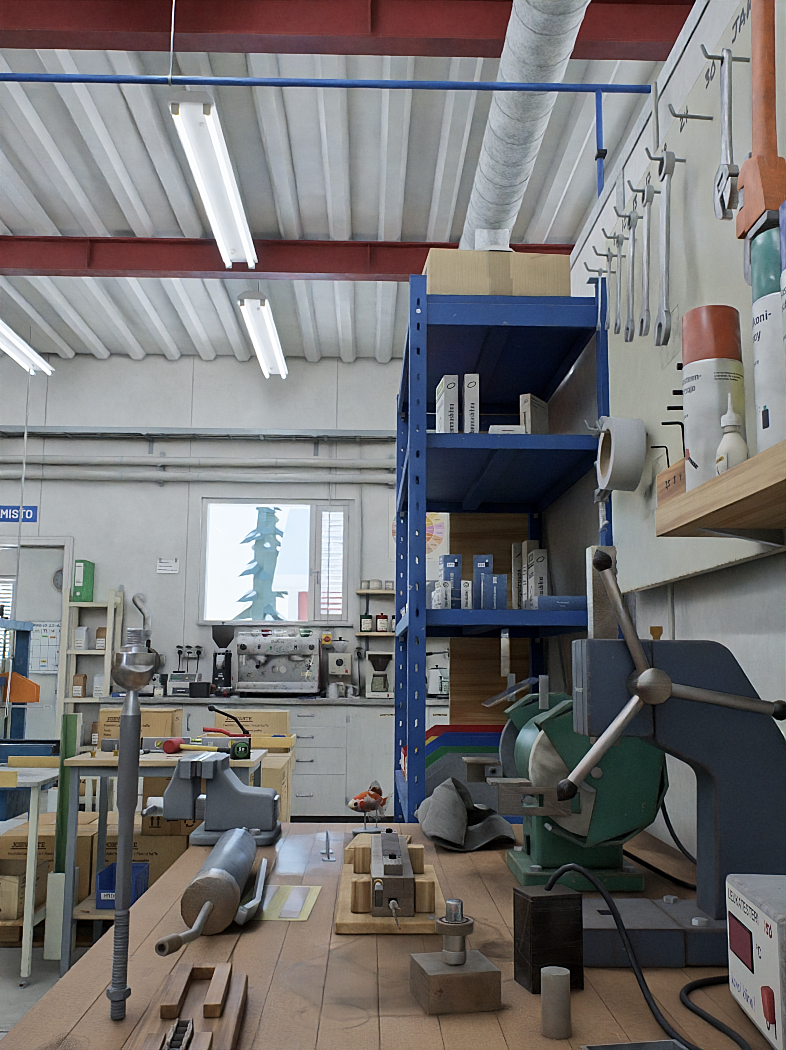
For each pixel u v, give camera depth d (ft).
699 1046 2.369
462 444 6.296
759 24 3.353
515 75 10.698
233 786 5.112
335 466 25.410
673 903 3.323
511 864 4.335
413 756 5.887
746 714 3.195
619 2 11.815
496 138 12.001
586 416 7.355
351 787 22.594
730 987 2.636
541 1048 2.350
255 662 23.366
